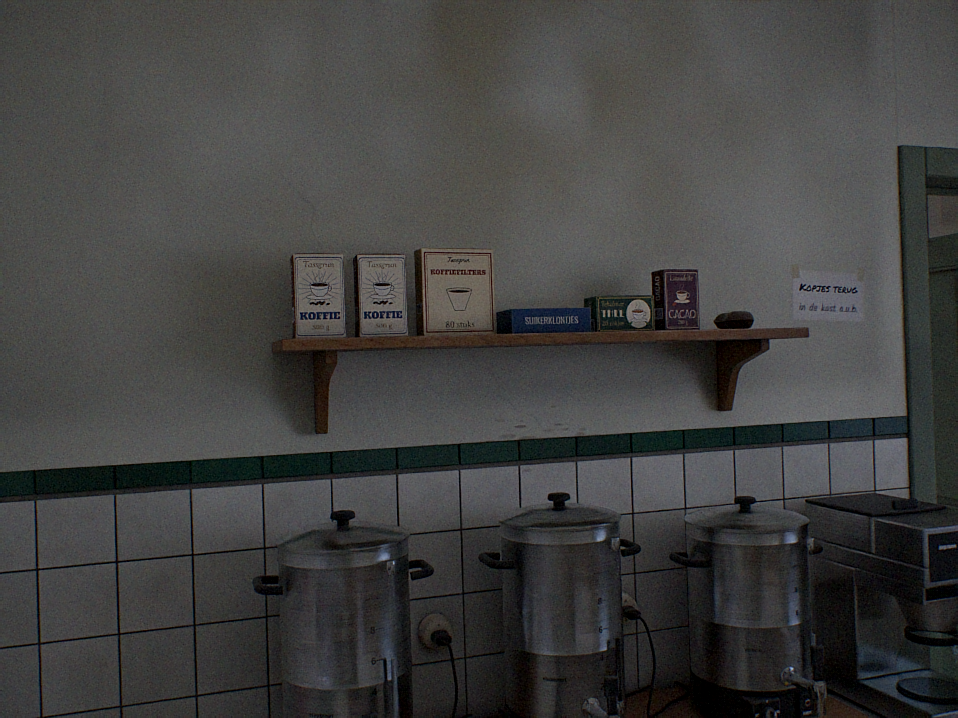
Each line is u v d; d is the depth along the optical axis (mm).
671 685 1986
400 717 1521
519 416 1883
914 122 2229
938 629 1782
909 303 2199
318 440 1750
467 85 1860
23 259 1591
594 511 1676
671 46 2014
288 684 1509
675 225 2009
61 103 1615
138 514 1644
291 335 1737
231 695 1690
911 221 2205
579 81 1941
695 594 1811
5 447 1577
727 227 2052
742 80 2072
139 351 1650
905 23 2225
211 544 1684
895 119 2210
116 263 1640
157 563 1653
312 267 1618
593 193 1947
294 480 1738
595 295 1944
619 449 1952
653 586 1976
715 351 2037
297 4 1752
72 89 1621
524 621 1628
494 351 1868
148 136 1661
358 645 1472
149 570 1649
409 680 1557
